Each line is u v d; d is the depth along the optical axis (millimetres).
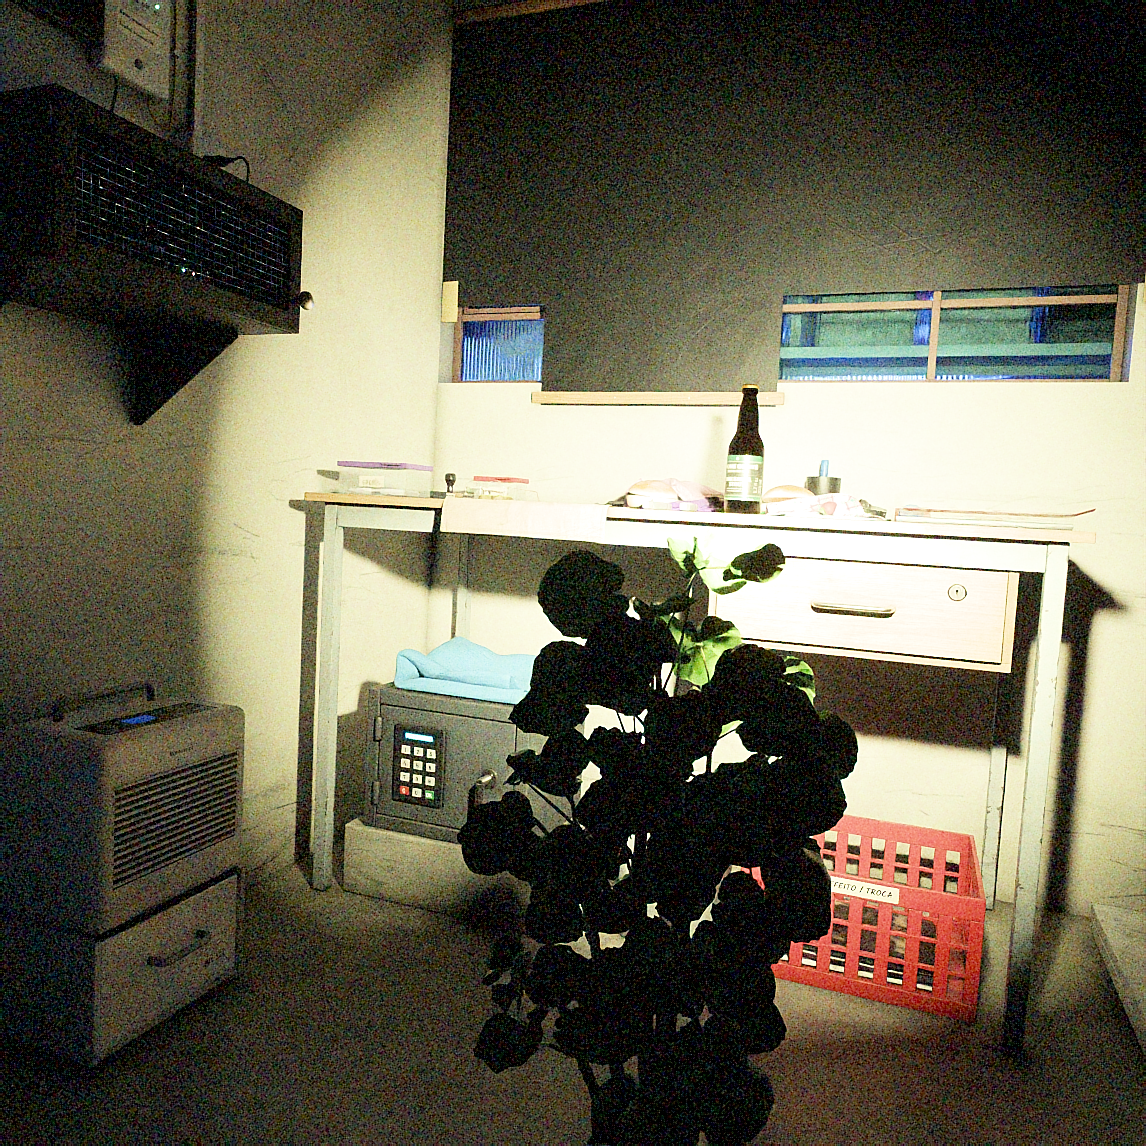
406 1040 1432
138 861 1339
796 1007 1590
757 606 1590
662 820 908
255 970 1618
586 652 806
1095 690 2007
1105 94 1942
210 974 1512
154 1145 1174
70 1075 1304
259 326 1457
